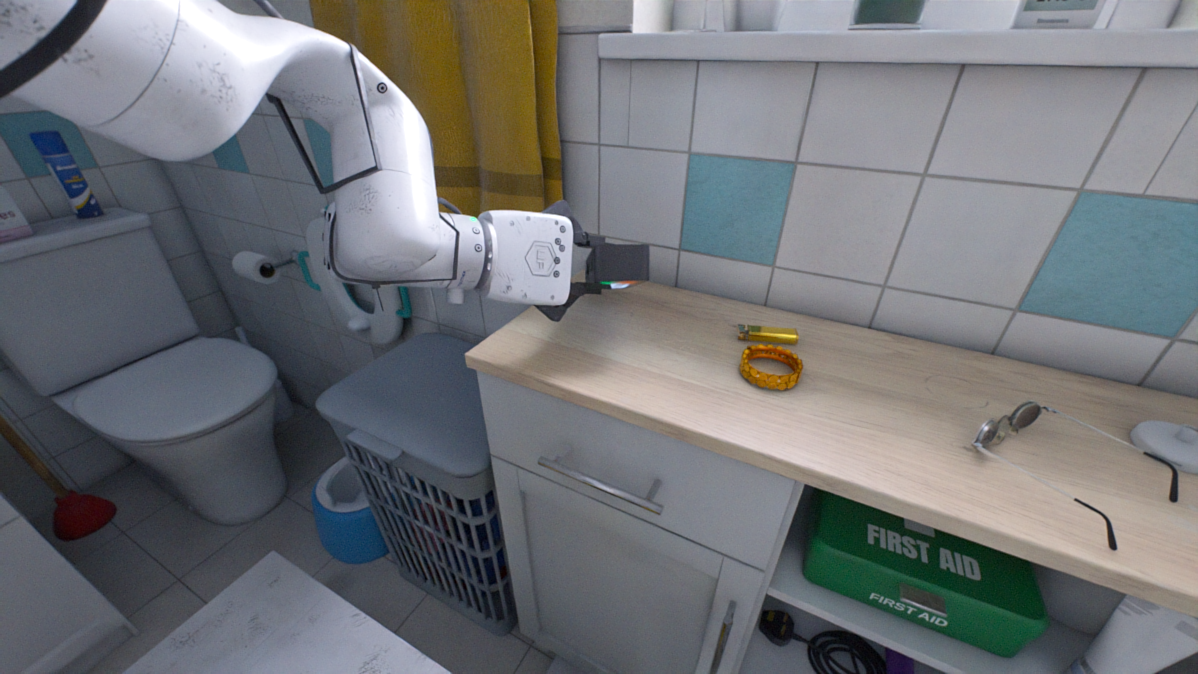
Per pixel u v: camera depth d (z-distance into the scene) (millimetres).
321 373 1606
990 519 400
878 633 549
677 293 772
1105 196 504
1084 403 532
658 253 789
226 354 1306
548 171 772
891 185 591
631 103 693
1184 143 460
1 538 854
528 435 653
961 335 634
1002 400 537
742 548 559
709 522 564
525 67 655
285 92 324
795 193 647
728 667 696
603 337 654
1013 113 507
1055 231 537
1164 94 451
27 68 144
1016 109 505
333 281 1214
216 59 213
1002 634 508
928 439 483
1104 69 461
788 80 589
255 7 957
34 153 1210
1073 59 448
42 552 910
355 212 333
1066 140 498
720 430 494
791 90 593
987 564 539
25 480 1350
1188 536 385
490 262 472
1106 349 567
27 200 1219
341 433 929
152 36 191
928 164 564
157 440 1043
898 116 555
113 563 1265
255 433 1226
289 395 1831
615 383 564
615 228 805
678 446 528
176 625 1129
